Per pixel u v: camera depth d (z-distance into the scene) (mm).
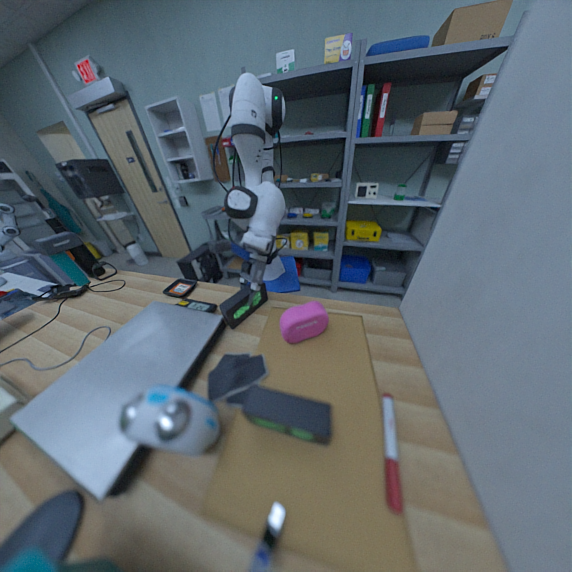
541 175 148
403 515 175
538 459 133
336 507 184
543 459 130
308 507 185
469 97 998
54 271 1844
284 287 777
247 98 384
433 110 1156
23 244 2166
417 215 1546
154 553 161
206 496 195
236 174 1810
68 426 220
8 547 153
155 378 278
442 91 1089
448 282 269
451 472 198
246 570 153
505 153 184
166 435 158
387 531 167
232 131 408
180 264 1703
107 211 3112
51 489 196
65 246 431
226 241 341
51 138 2281
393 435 223
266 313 463
